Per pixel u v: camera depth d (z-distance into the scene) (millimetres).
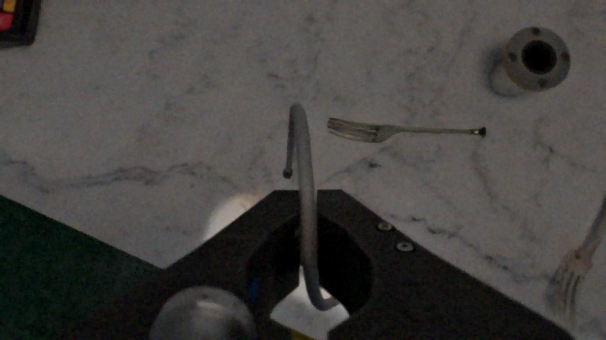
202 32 439
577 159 437
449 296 81
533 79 386
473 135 436
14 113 417
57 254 1071
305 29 445
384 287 85
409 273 90
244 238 107
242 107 429
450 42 450
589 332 411
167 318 62
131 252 403
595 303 415
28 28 415
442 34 451
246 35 441
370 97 437
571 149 438
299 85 435
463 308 78
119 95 425
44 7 435
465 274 89
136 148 418
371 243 103
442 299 80
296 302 403
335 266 120
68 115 420
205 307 61
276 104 431
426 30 451
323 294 405
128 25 437
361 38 446
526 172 432
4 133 414
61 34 432
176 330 59
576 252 422
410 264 93
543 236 423
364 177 424
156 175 415
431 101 439
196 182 415
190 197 413
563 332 71
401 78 441
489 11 458
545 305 413
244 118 427
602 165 437
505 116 440
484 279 414
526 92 445
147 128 421
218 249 102
